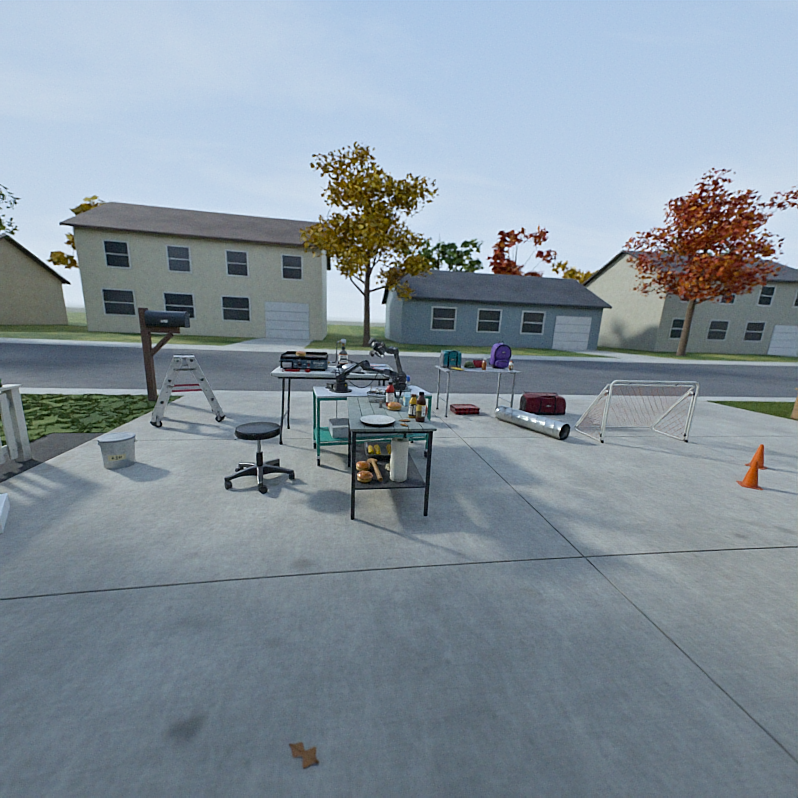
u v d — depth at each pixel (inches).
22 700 47.40
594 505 104.63
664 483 122.58
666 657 57.10
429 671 52.60
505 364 207.51
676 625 63.37
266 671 51.65
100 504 93.97
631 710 48.96
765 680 54.56
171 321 196.86
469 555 79.10
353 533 85.29
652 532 92.09
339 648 55.57
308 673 51.57
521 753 43.40
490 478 119.71
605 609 65.93
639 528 93.62
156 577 68.96
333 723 45.51
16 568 70.46
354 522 89.94
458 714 47.16
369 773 40.84
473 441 157.46
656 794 40.60
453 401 239.06
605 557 80.90
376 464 104.98
